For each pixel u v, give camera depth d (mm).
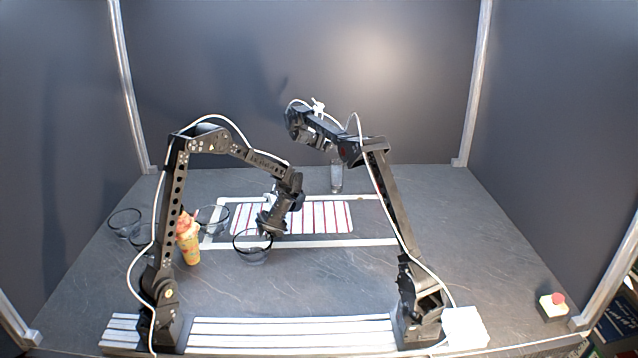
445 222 1380
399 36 1514
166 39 1469
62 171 1099
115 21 1370
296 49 1529
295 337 869
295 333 880
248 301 1027
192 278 1107
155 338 810
